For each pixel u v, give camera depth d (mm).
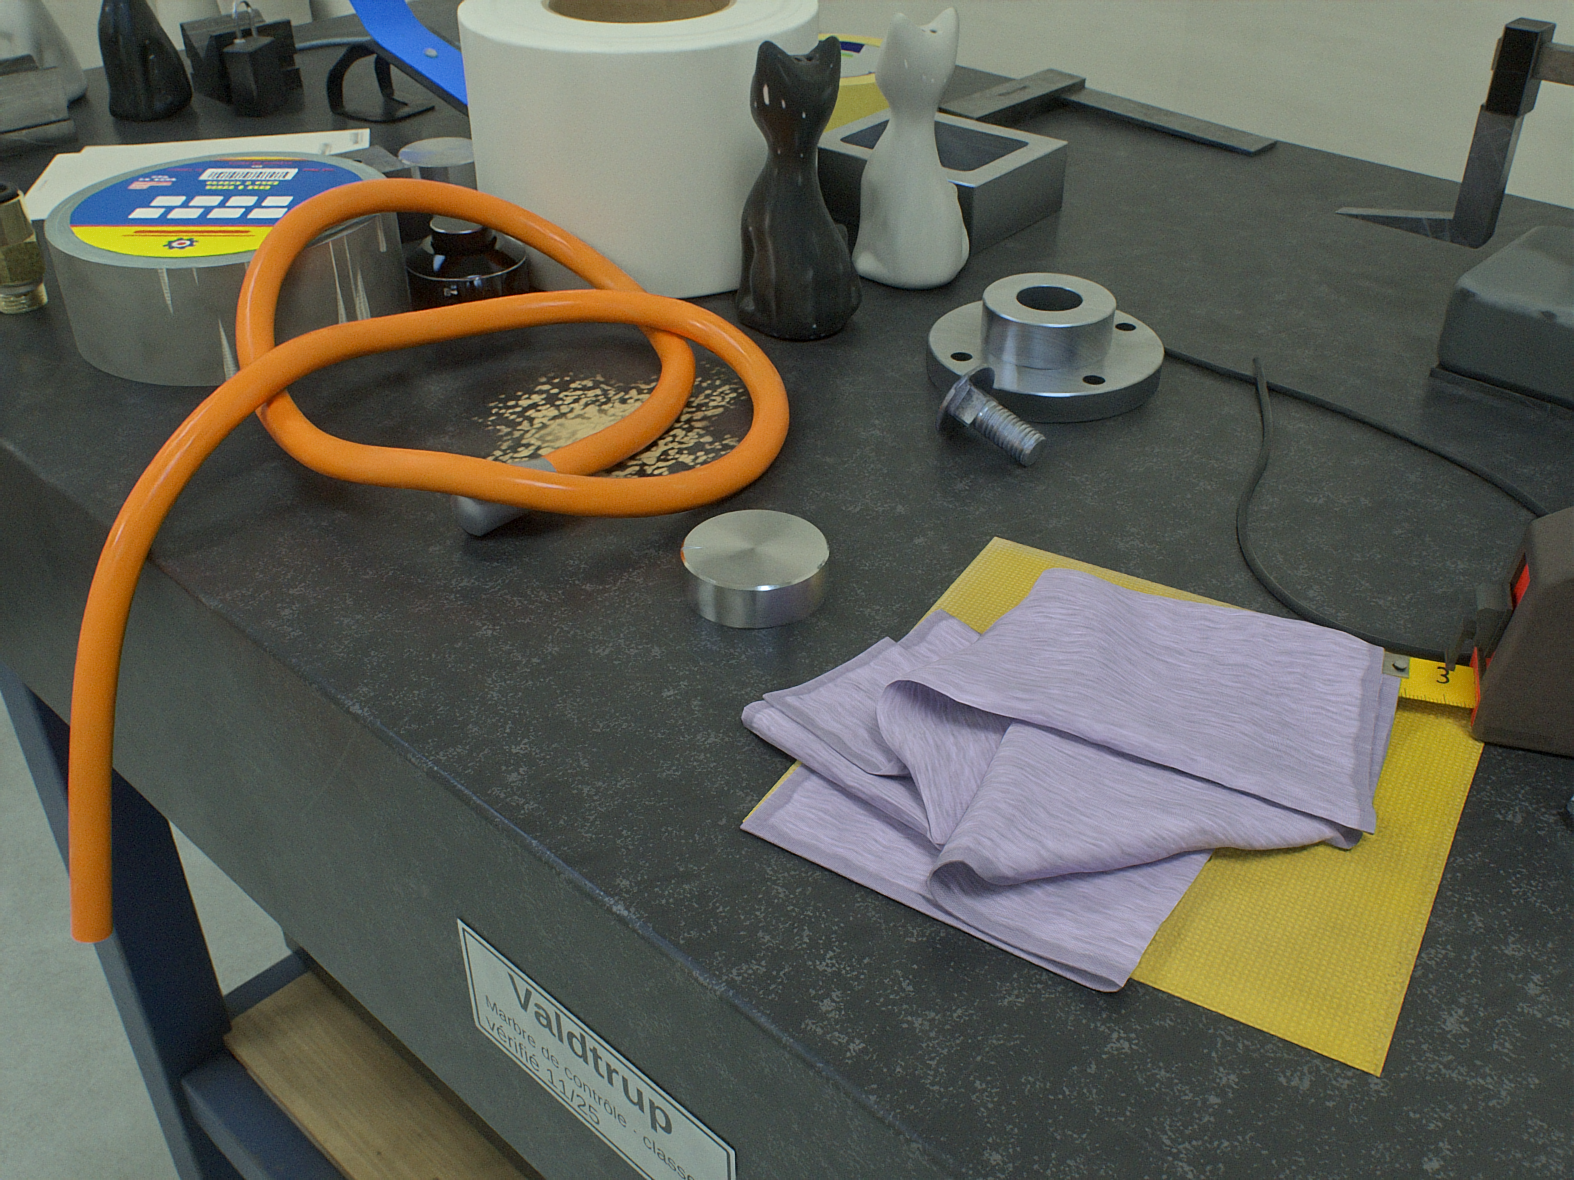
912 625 451
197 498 515
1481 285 562
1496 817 381
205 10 1542
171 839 1066
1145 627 426
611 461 519
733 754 403
